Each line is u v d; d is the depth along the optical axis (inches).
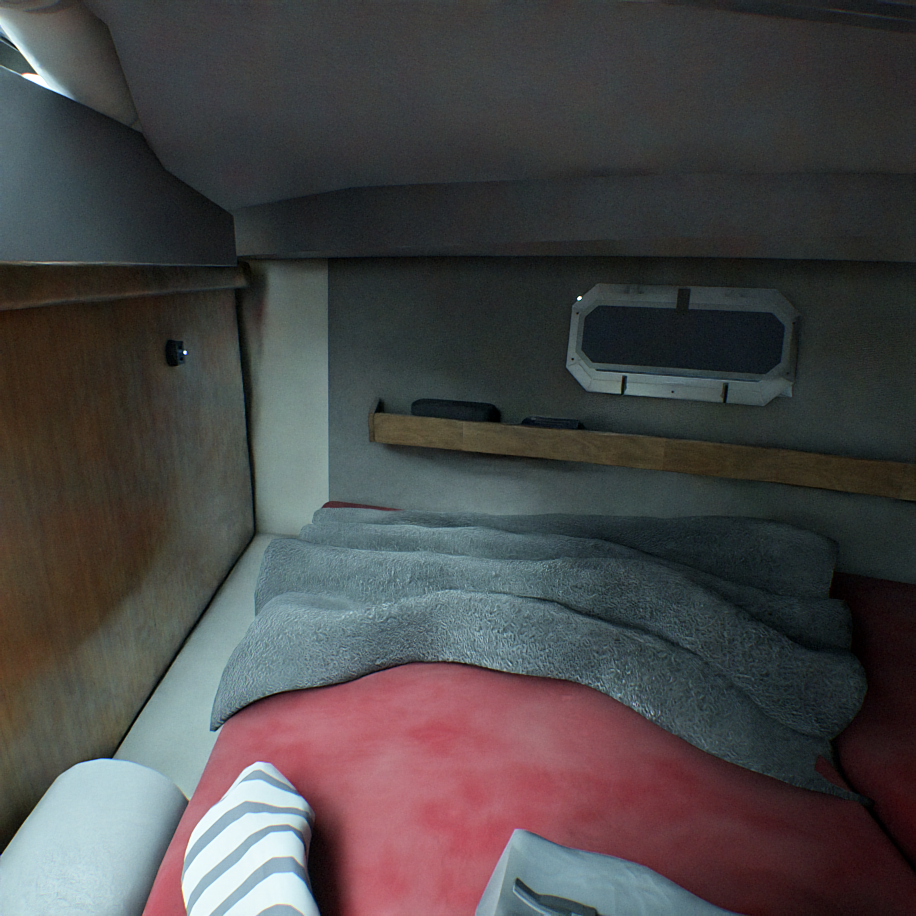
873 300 40.54
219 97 21.63
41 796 23.01
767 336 41.53
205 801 21.31
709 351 42.72
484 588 30.69
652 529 35.36
